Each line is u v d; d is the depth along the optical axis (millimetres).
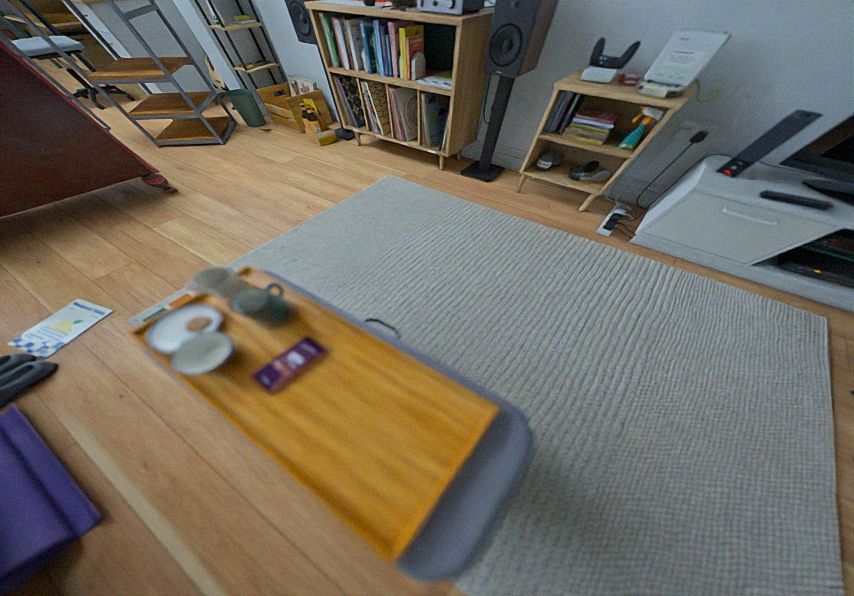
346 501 394
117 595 597
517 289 1122
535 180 1652
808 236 925
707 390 874
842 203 897
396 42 1224
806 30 816
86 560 631
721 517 679
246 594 599
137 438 785
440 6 1019
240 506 693
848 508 698
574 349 955
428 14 1032
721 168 990
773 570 624
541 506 689
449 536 376
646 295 1105
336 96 1600
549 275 1172
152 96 1839
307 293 644
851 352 966
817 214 861
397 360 527
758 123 1026
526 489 710
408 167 1738
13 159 1097
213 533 661
